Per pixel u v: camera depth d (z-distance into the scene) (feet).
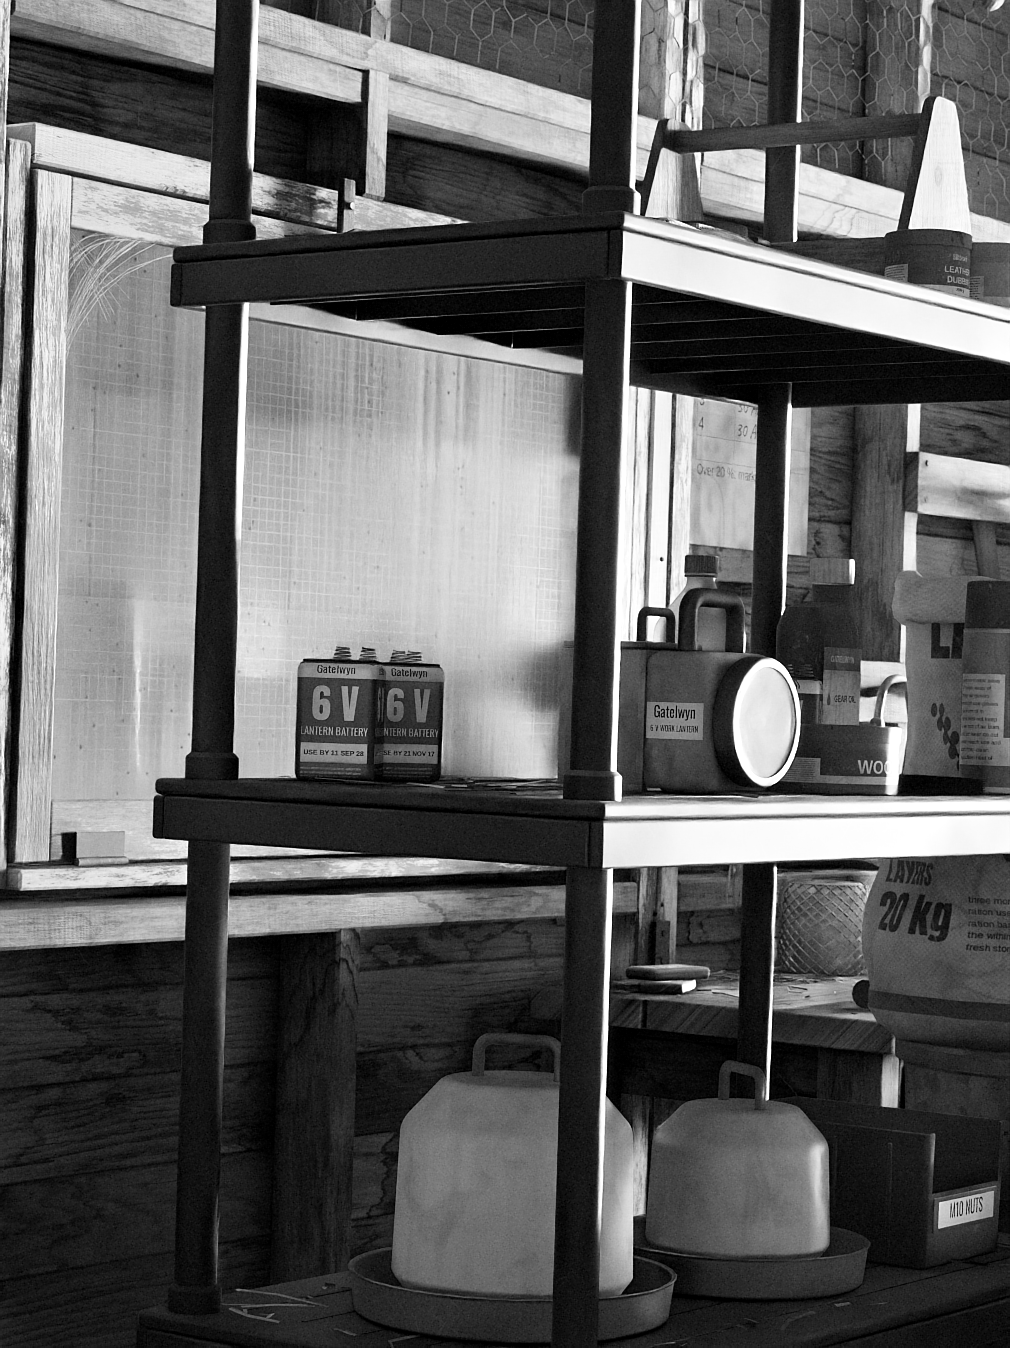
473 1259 8.354
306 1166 11.759
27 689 10.402
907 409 14.912
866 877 14.693
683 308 8.931
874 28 15.054
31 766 10.425
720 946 14.281
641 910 13.252
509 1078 8.661
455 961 12.744
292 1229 11.792
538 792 8.026
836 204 14.379
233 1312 8.580
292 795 8.287
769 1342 8.408
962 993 10.569
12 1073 10.801
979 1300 9.268
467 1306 8.240
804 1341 8.499
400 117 11.911
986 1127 9.981
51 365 10.456
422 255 8.071
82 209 10.558
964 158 15.886
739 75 14.249
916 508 14.846
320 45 11.488
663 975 12.537
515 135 12.447
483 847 7.910
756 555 10.786
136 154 10.763
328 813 8.212
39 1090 10.900
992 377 10.405
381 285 8.149
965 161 15.230
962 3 15.828
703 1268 8.959
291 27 11.359
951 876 10.619
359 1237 12.283
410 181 12.399
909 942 10.688
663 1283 8.750
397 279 8.117
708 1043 12.440
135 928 10.828
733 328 9.274
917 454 14.848
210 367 8.568
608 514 7.803
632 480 13.127
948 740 10.728
